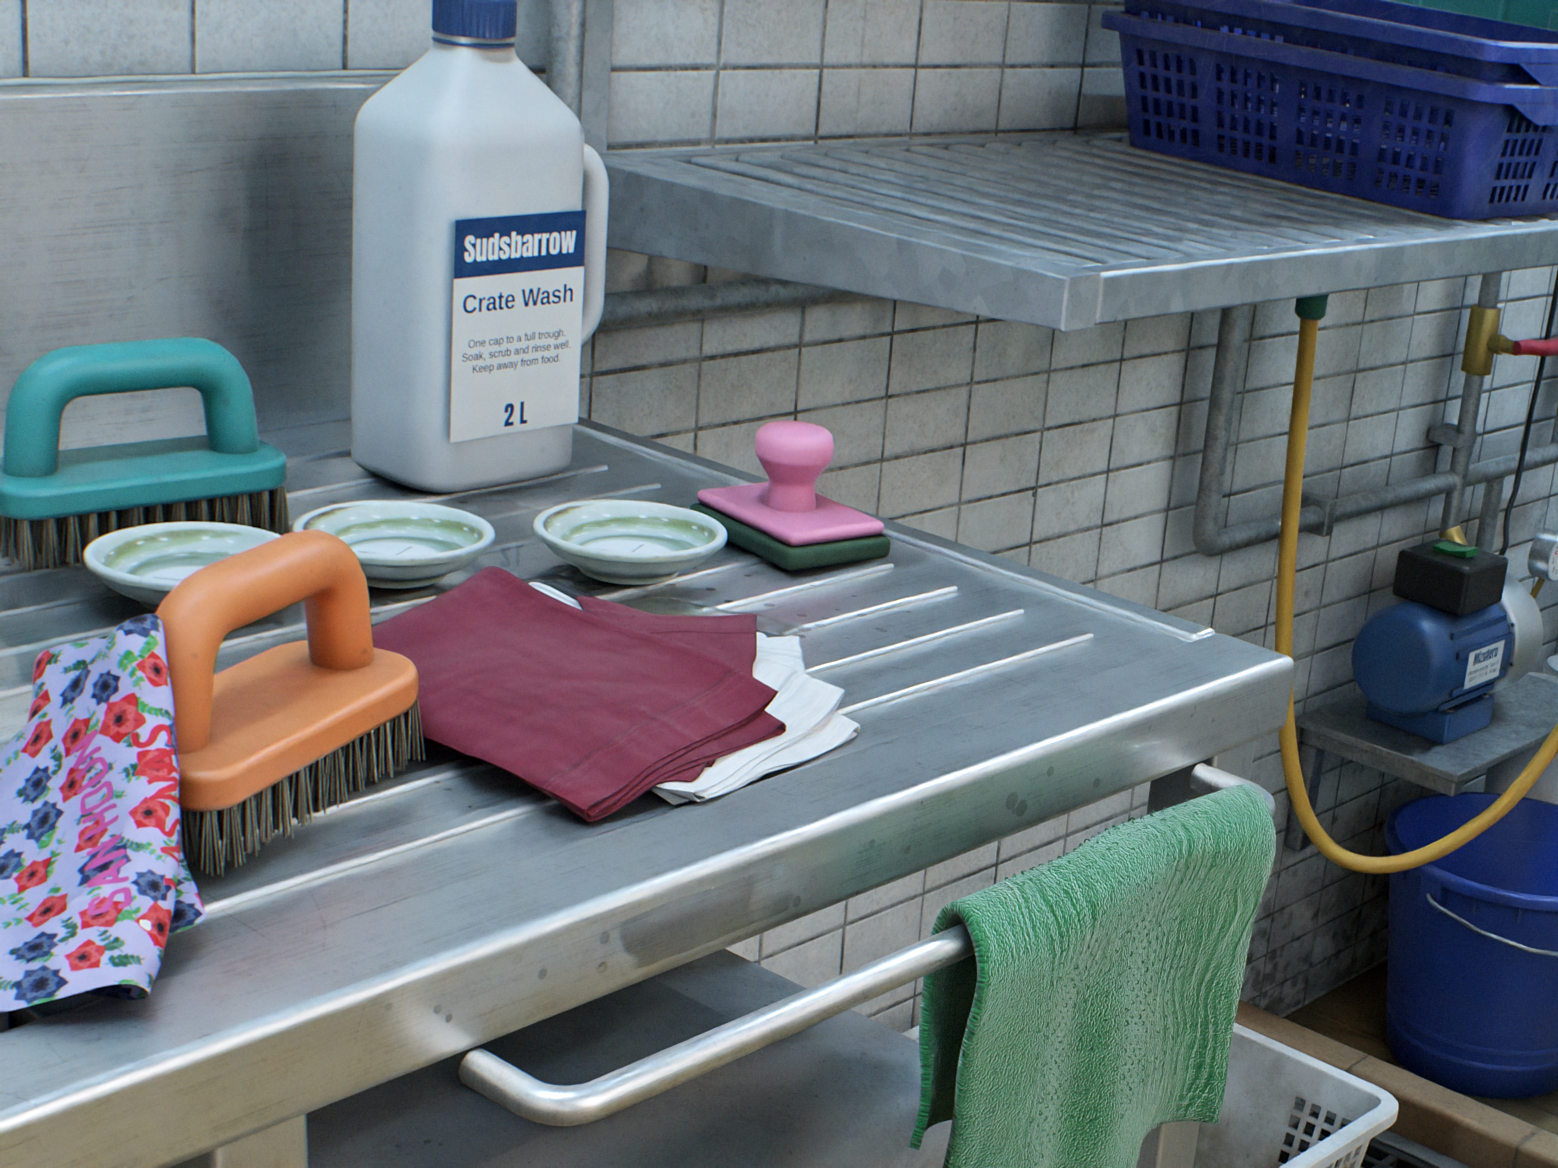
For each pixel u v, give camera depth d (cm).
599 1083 82.0
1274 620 243.4
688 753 96.7
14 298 120.9
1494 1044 259.0
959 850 103.2
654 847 90.9
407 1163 108.7
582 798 92.4
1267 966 267.0
